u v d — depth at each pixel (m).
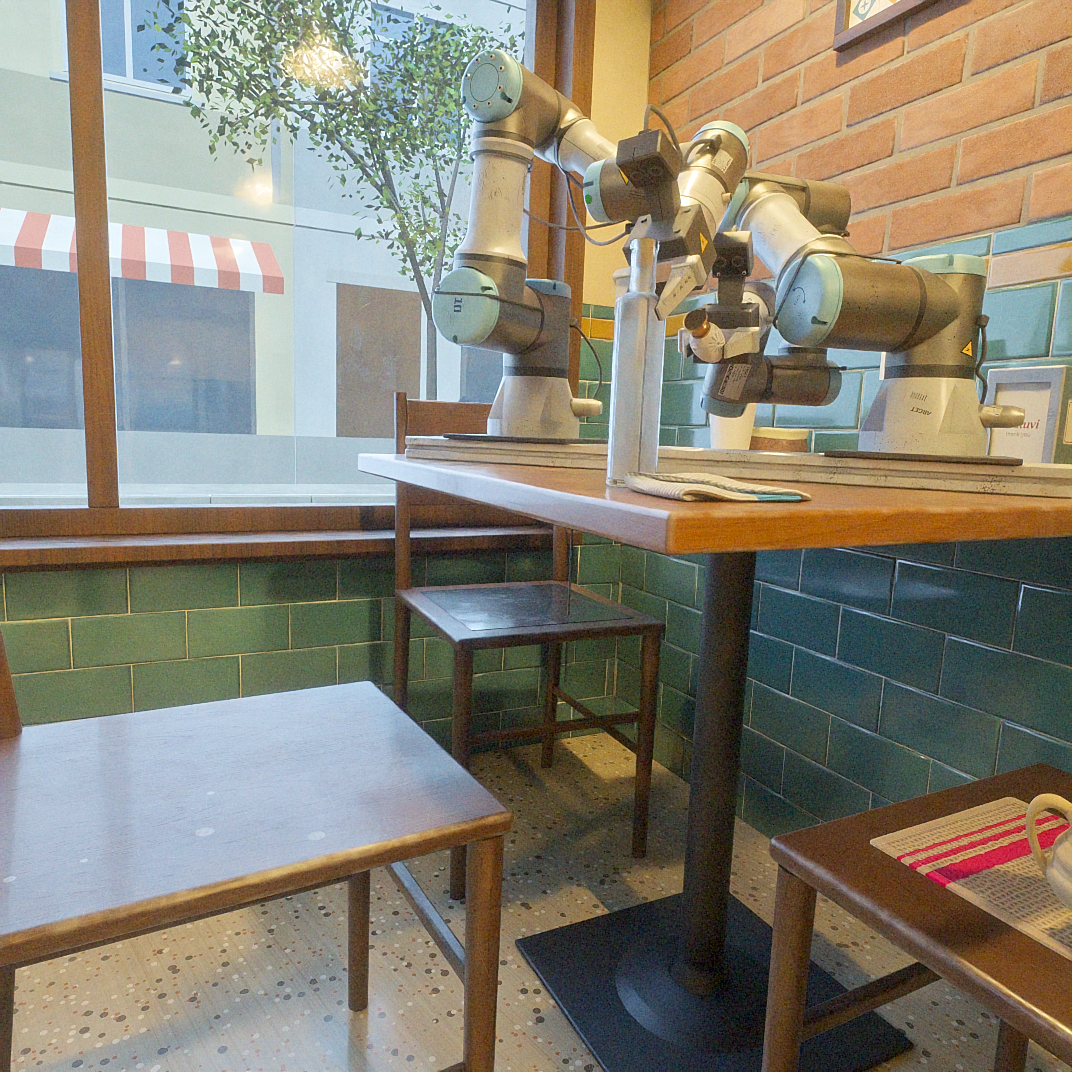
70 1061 0.954
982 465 0.770
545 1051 0.997
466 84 0.879
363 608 1.715
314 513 1.720
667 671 1.832
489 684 1.882
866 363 1.299
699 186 0.713
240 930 1.210
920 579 1.220
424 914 0.812
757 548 0.506
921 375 0.813
